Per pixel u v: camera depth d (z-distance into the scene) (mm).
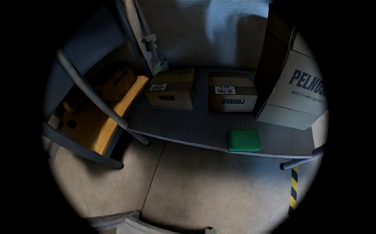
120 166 500
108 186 461
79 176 512
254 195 329
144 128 380
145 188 442
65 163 602
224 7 276
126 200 409
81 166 564
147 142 554
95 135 466
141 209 377
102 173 516
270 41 181
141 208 380
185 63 586
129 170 510
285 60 132
